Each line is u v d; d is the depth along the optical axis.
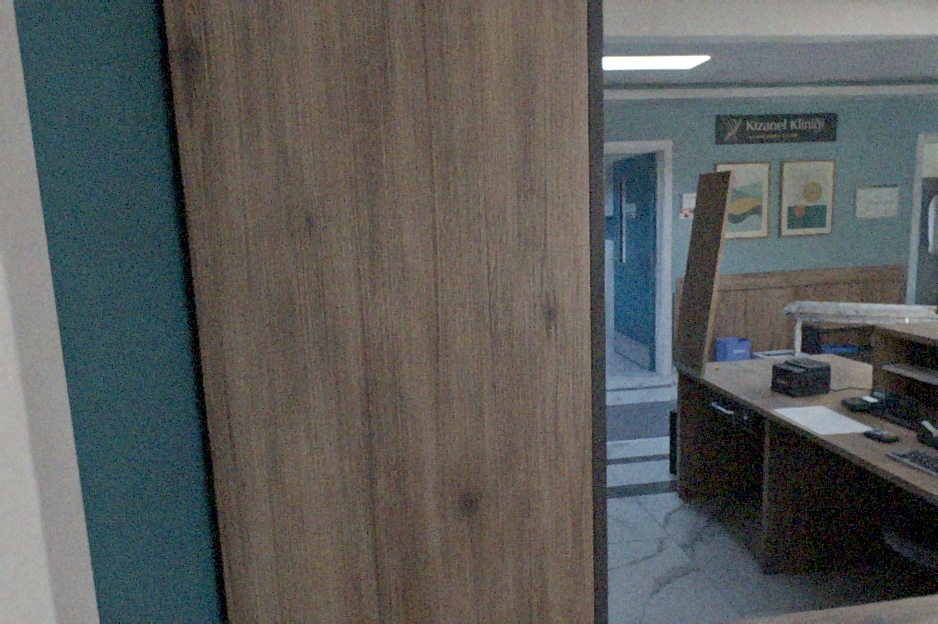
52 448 0.394
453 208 0.681
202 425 0.700
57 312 0.408
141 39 0.586
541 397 0.726
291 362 0.681
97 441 0.452
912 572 2.646
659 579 2.687
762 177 5.770
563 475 0.743
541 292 0.708
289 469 0.697
